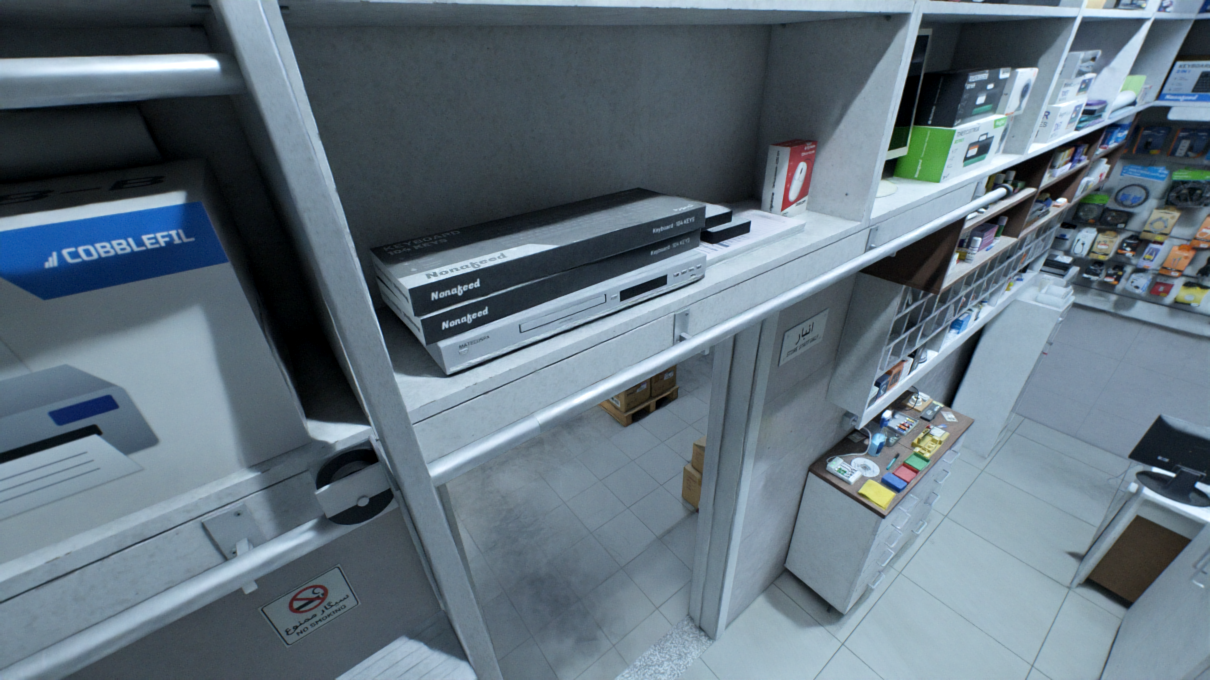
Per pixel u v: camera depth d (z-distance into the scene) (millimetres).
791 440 2005
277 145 290
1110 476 3193
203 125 530
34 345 329
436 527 397
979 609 2482
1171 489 2139
